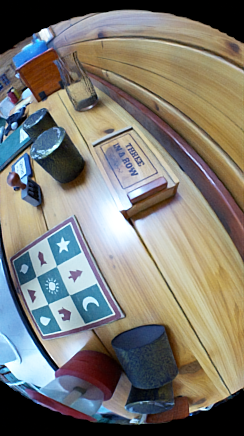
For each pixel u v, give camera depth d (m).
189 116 0.189
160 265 0.237
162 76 0.166
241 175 0.164
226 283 0.210
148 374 0.123
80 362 0.156
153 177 0.235
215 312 0.199
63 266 0.249
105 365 0.166
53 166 0.246
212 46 0.053
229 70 0.070
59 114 0.397
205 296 0.211
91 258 0.246
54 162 0.238
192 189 0.263
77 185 0.300
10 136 0.398
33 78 0.346
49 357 0.234
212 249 0.230
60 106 0.415
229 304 0.198
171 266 0.234
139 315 0.218
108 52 0.207
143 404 0.085
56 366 0.224
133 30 0.094
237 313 0.189
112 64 0.246
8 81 1.688
